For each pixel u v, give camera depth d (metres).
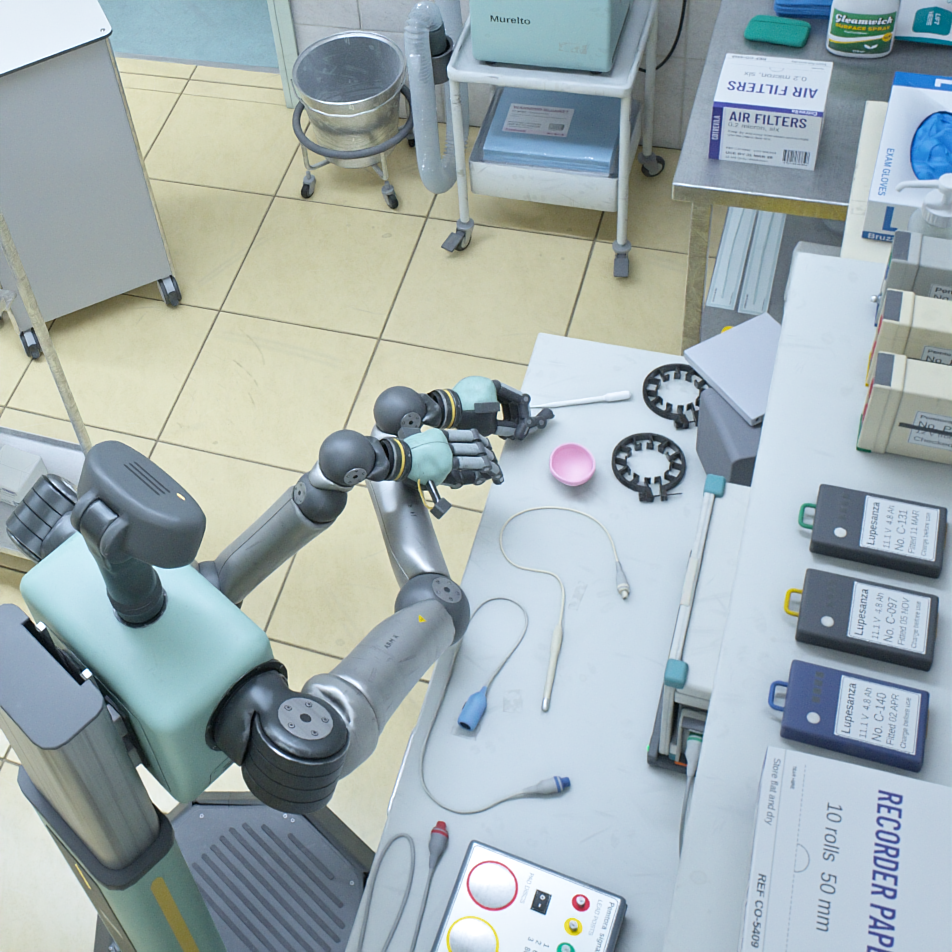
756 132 2.500
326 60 3.914
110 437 3.614
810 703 1.272
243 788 2.948
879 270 1.582
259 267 3.885
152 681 1.762
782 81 2.501
